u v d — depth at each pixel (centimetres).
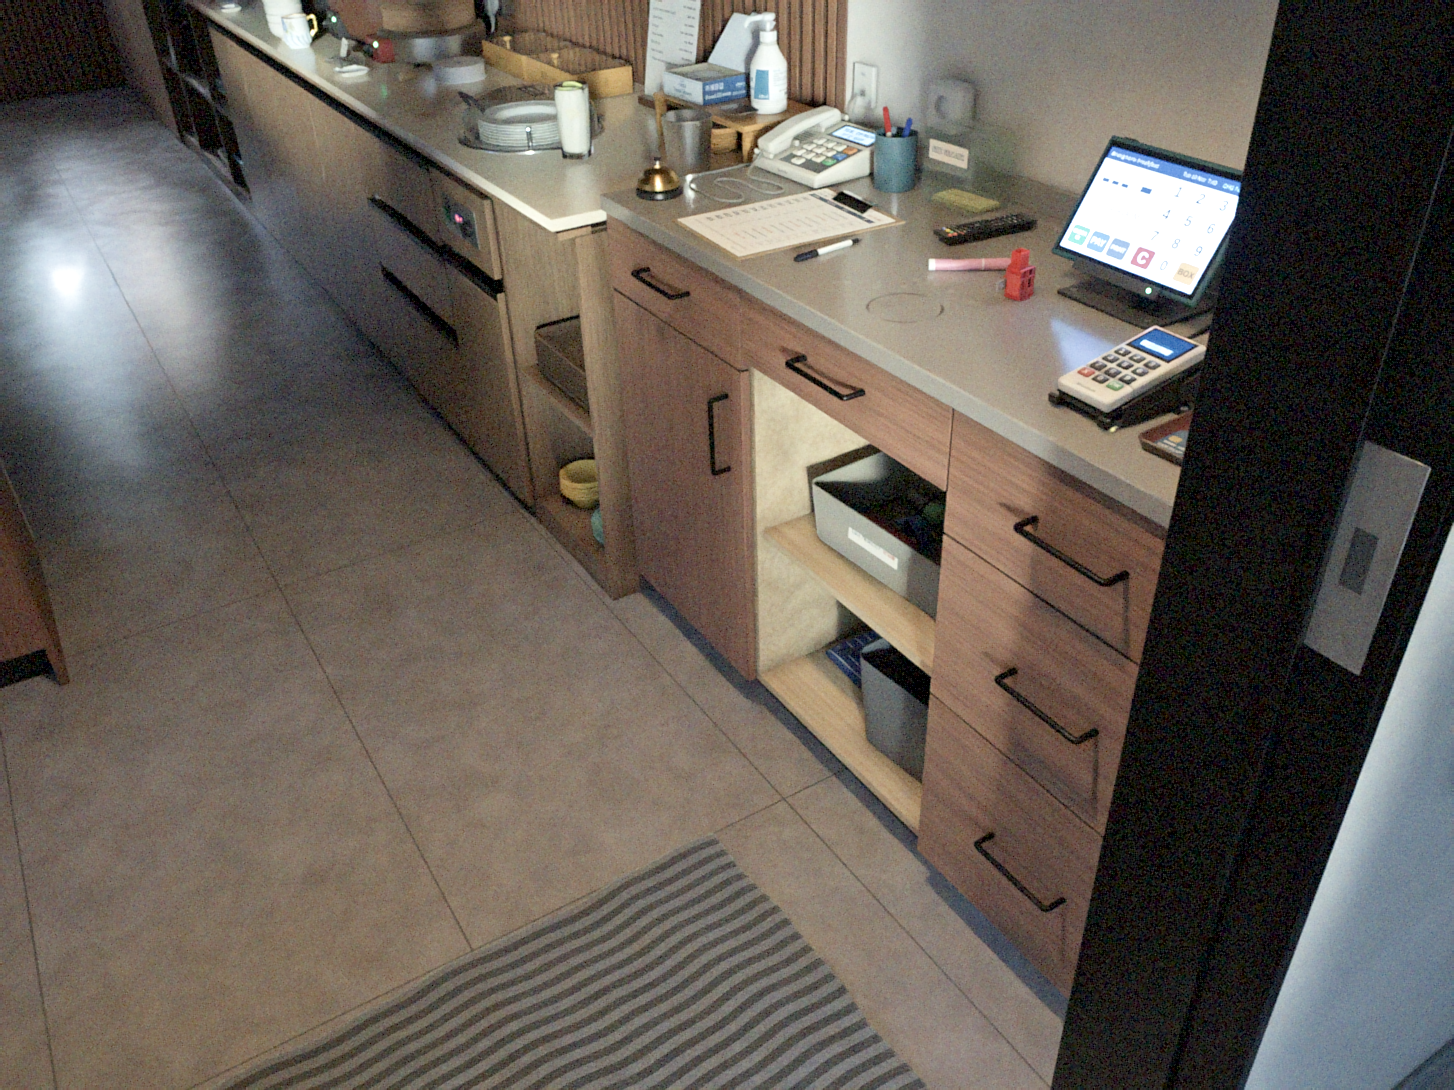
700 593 234.9
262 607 268.9
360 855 206.6
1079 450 131.1
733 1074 169.4
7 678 247.4
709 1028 175.6
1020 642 151.5
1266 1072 121.5
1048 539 140.5
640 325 219.0
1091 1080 138.8
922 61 212.3
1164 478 125.6
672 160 230.7
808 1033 174.4
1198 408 94.4
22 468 327.0
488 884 200.3
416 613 265.1
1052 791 155.8
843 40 228.6
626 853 205.0
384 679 246.2
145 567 284.0
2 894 201.9
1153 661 107.8
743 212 201.5
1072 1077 142.1
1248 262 86.3
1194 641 102.7
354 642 257.0
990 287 171.3
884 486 212.9
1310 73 77.8
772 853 203.9
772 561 215.0
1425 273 75.6
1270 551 92.8
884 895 195.7
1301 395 86.0
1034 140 195.6
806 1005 178.2
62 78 711.8
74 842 211.3
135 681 248.3
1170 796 111.6
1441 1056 160.8
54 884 203.4
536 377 266.1
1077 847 155.0
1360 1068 142.5
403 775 222.6
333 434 337.8
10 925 196.4
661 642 253.5
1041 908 160.0
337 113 327.6
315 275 423.4
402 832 210.7
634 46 300.8
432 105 291.0
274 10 358.9
